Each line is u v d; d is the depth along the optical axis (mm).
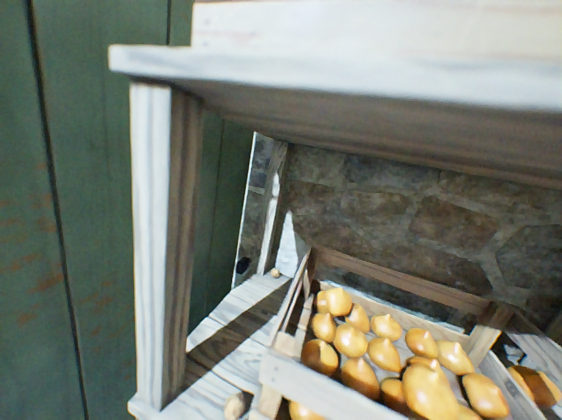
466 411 282
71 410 305
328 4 142
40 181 207
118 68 153
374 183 498
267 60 114
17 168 191
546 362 309
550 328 417
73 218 240
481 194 429
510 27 115
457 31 123
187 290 248
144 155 176
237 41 170
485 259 454
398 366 351
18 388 239
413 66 92
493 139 135
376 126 164
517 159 182
